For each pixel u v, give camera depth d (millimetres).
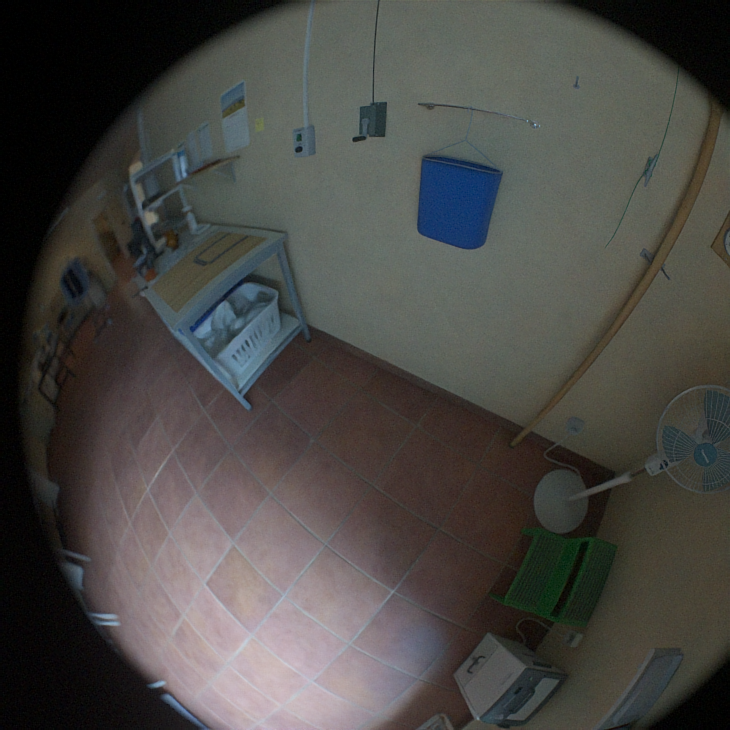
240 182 894
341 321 1531
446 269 930
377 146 609
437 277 979
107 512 726
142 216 806
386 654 815
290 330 1573
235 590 861
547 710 319
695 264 400
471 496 1335
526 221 644
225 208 1105
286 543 1089
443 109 440
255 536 1072
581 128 331
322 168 738
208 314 1274
